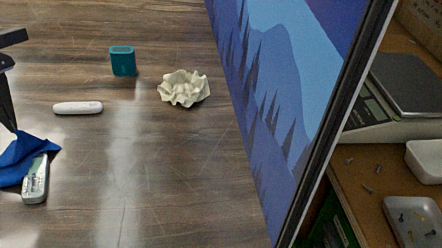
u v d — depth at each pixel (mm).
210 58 1378
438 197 705
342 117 521
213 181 939
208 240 814
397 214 649
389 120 764
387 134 776
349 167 739
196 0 1745
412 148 765
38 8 1515
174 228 827
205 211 870
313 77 615
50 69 1216
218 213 869
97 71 1236
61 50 1305
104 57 1303
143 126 1062
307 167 600
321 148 557
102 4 1605
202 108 1153
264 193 872
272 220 818
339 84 499
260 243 823
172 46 1411
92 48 1337
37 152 906
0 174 870
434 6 1143
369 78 875
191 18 1602
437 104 790
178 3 1699
